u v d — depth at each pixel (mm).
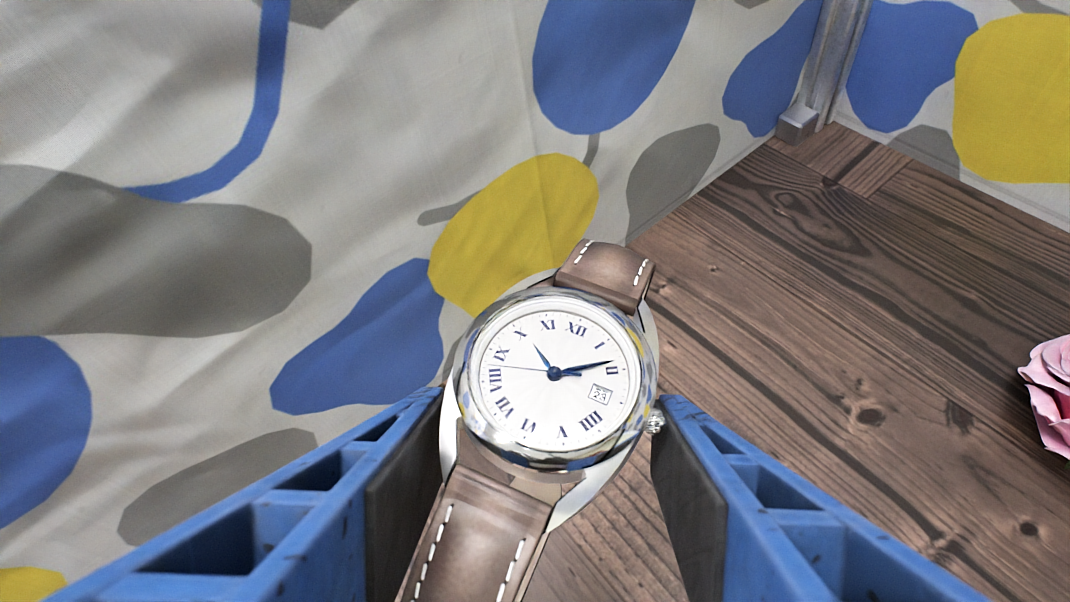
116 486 225
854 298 326
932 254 337
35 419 189
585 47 248
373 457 70
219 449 247
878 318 317
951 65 333
